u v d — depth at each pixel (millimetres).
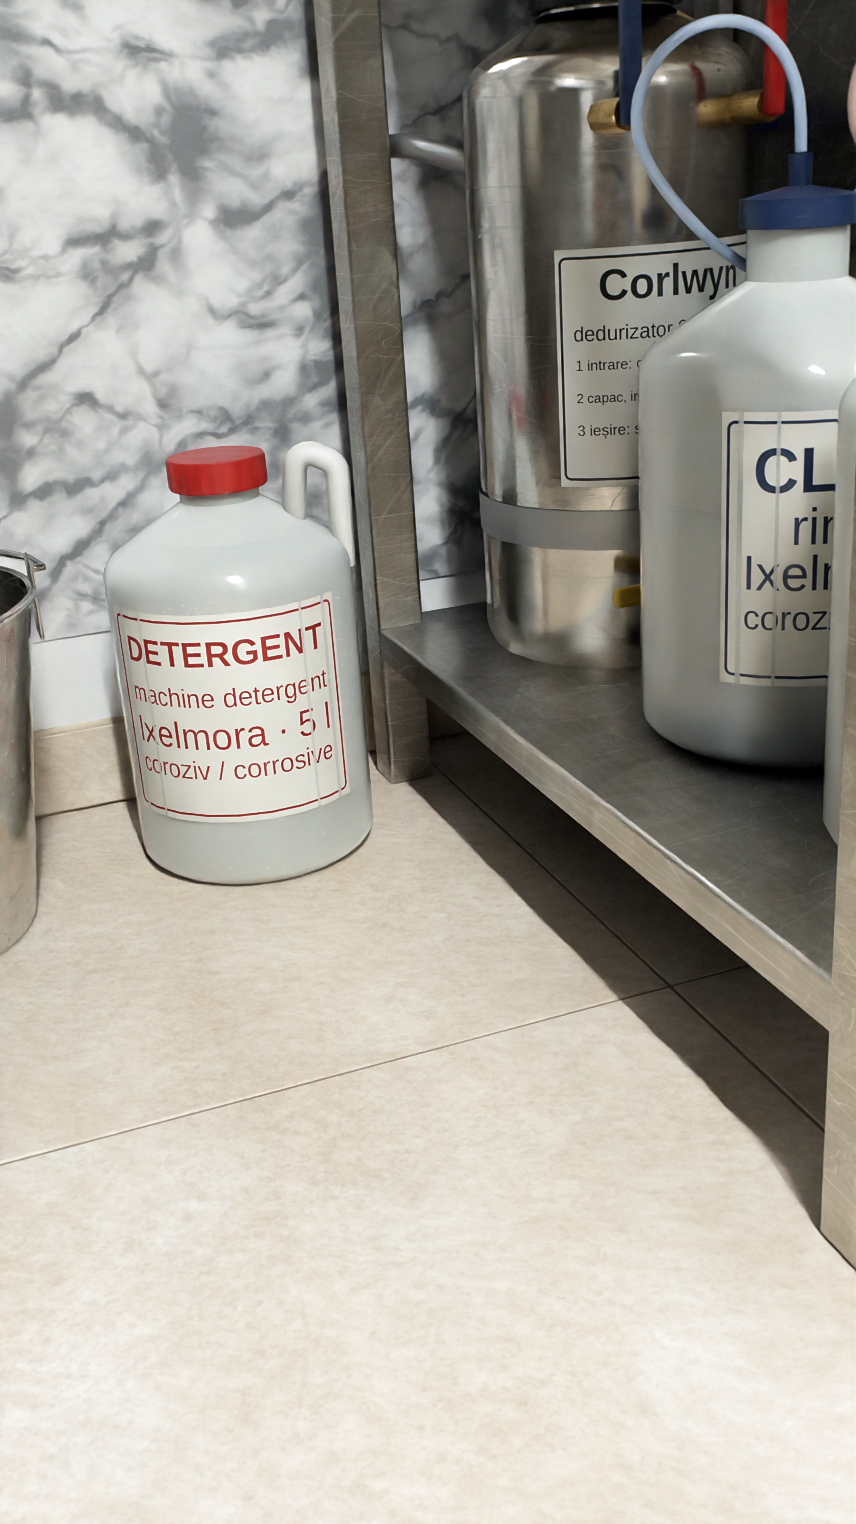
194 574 894
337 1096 746
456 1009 814
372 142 951
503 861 983
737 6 1007
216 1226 659
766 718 764
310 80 996
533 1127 711
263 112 992
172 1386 573
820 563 728
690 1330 582
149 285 1004
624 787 773
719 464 727
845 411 615
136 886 984
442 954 872
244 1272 630
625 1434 537
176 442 1046
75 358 1003
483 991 830
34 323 986
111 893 977
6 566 1034
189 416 1043
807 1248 621
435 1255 632
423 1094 742
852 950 562
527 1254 629
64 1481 534
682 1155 684
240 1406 561
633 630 938
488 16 1023
